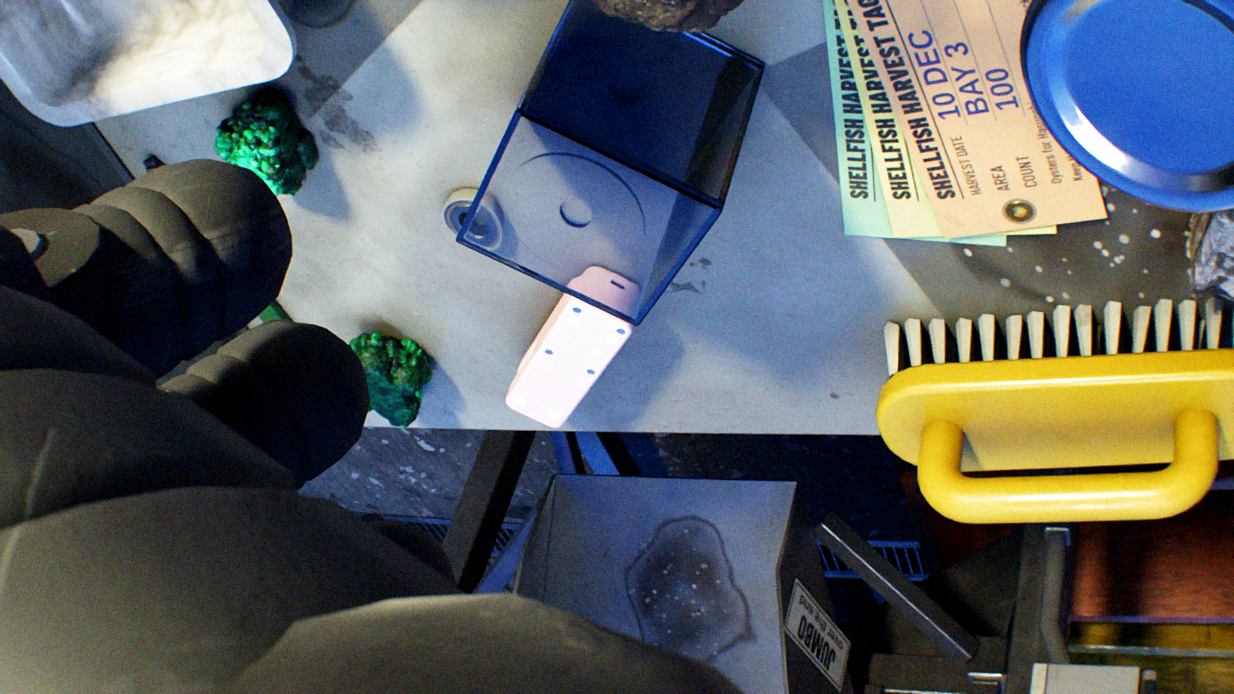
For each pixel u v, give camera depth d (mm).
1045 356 518
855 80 449
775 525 1299
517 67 494
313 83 532
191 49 490
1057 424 506
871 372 581
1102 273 490
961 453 521
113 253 82
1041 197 464
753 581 1319
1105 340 520
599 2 390
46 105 520
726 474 2298
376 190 577
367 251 615
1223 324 485
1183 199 281
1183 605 1778
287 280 655
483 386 681
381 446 2577
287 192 557
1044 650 1192
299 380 104
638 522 1367
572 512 1401
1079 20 267
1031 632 1210
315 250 627
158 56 500
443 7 479
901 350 554
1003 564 1507
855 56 441
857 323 557
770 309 567
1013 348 514
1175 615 1774
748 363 602
